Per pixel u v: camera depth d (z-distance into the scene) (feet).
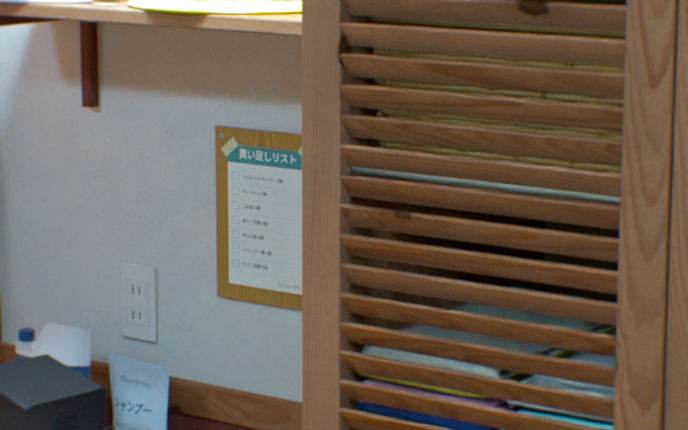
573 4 5.782
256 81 8.831
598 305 5.894
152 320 9.409
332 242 6.438
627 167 5.760
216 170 9.026
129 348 9.559
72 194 9.612
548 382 6.467
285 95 8.748
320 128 6.390
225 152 8.972
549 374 6.089
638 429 5.883
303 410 6.626
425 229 6.257
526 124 6.237
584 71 5.800
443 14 6.090
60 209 9.677
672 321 5.756
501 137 6.010
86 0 8.412
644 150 5.718
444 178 6.354
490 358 6.183
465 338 6.731
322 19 6.314
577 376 6.019
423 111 6.207
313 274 6.506
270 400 9.019
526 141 5.966
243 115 8.906
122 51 9.269
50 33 9.521
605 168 6.105
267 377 9.078
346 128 6.369
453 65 6.056
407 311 6.327
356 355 6.459
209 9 7.864
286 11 7.867
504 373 6.518
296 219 8.797
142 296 9.412
